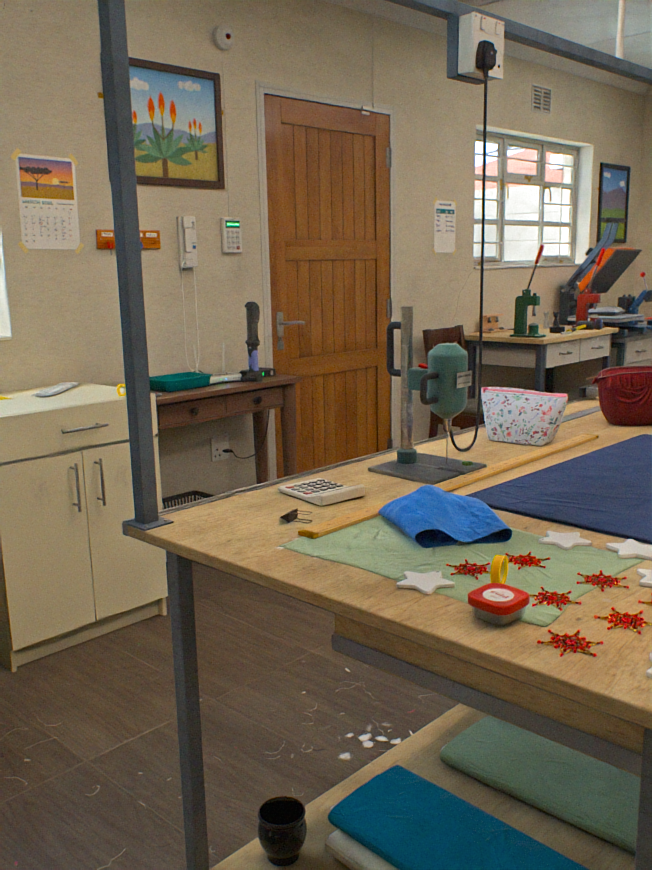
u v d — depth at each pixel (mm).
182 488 3828
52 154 3172
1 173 3042
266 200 3956
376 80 4394
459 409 1681
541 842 1637
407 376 1756
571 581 1149
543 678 901
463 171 5044
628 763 939
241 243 3857
